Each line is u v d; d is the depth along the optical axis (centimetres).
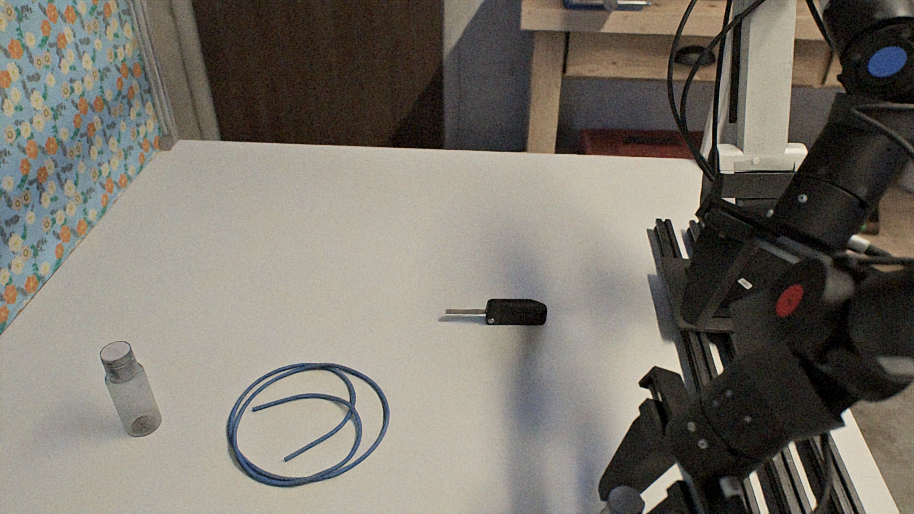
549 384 74.0
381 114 247.3
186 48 238.0
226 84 246.2
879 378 38.0
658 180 107.7
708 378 72.4
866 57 49.7
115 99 101.3
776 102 71.2
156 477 64.7
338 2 225.6
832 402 41.8
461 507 62.2
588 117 240.2
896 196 217.0
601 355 77.4
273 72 241.9
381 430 69.1
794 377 40.0
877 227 198.0
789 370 39.9
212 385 73.8
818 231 48.7
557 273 89.2
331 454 66.8
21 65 81.3
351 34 231.4
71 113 91.2
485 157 113.4
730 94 73.7
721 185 71.2
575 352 77.8
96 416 70.4
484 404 71.8
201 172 109.4
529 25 157.6
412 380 74.4
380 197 103.6
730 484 44.4
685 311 53.4
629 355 77.5
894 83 47.7
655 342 79.1
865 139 48.3
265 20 231.3
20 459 66.3
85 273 89.0
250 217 99.3
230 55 239.7
